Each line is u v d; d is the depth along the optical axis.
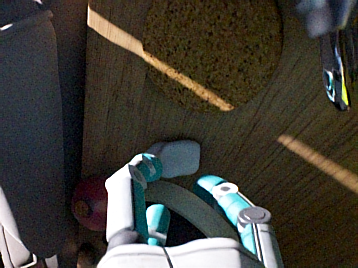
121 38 0.239
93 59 0.273
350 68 0.135
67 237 0.739
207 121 0.238
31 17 0.233
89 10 0.241
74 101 0.385
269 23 0.165
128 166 0.159
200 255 0.101
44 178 0.386
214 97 0.215
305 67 0.173
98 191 0.339
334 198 0.213
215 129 0.238
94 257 0.583
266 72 0.182
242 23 0.173
